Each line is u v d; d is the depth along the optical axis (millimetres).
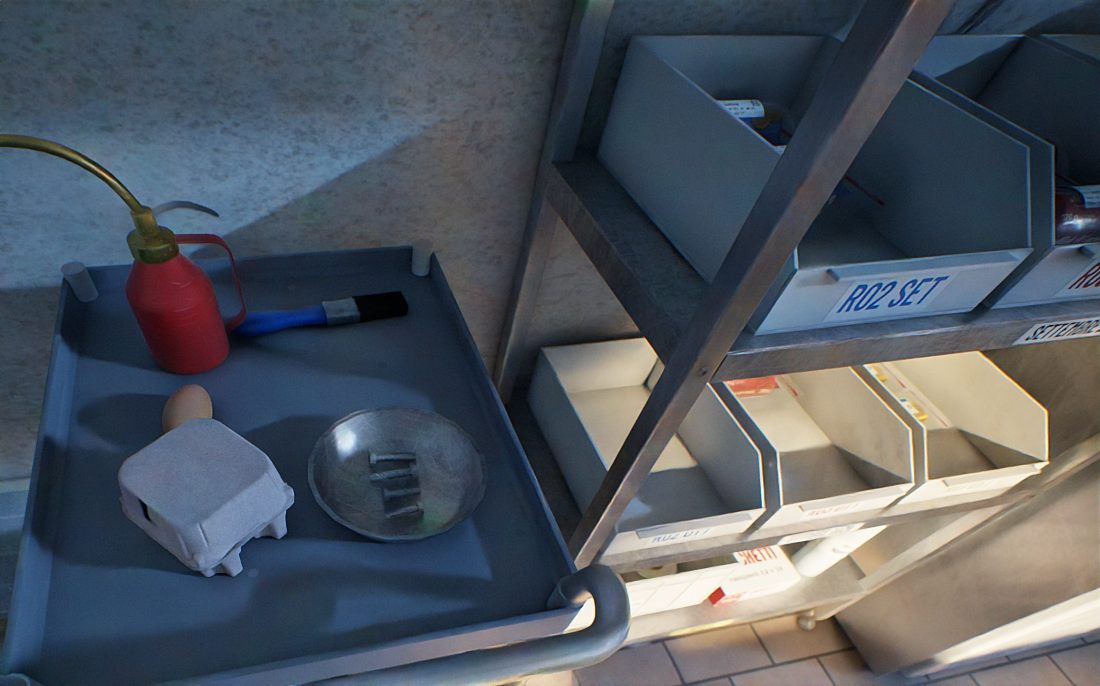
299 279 609
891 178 523
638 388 938
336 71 515
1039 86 589
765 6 546
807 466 862
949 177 479
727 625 1343
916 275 431
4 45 453
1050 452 903
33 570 387
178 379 514
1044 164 438
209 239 453
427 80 537
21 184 536
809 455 875
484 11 502
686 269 495
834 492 836
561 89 550
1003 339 502
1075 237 489
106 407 489
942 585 1099
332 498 444
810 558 1155
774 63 565
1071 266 463
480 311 779
